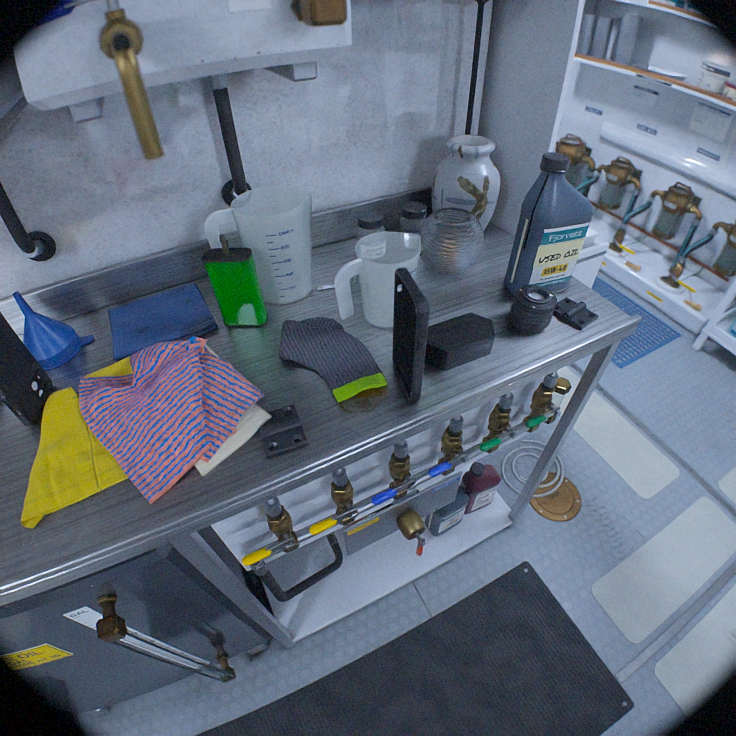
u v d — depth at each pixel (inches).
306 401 21.75
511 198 34.12
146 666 30.28
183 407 19.91
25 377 20.17
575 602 43.67
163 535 16.80
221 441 19.66
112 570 19.92
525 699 37.12
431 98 29.72
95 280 26.42
